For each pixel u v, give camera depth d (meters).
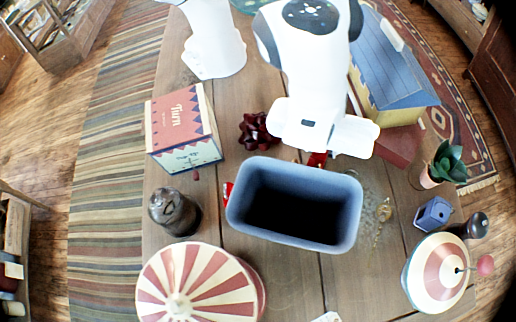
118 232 1.368
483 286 0.889
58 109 1.969
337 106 0.345
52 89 2.150
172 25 0.905
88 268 1.288
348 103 0.636
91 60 2.197
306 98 0.338
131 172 1.529
